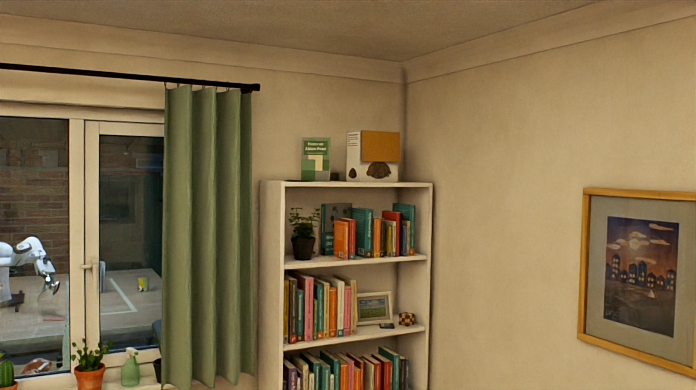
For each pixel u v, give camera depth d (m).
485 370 2.296
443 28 2.069
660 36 1.606
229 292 2.264
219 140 2.321
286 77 2.538
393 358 2.559
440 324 2.576
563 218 1.932
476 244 2.347
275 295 2.296
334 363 2.416
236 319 2.230
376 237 2.481
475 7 1.795
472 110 2.368
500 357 2.216
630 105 1.696
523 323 2.103
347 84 2.684
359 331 2.510
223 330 2.319
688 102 1.533
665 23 1.592
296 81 2.561
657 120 1.617
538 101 2.034
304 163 2.446
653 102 1.628
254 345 2.526
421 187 2.629
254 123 2.478
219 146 2.322
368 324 2.611
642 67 1.659
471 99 2.374
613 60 1.749
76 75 2.137
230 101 2.245
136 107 2.267
